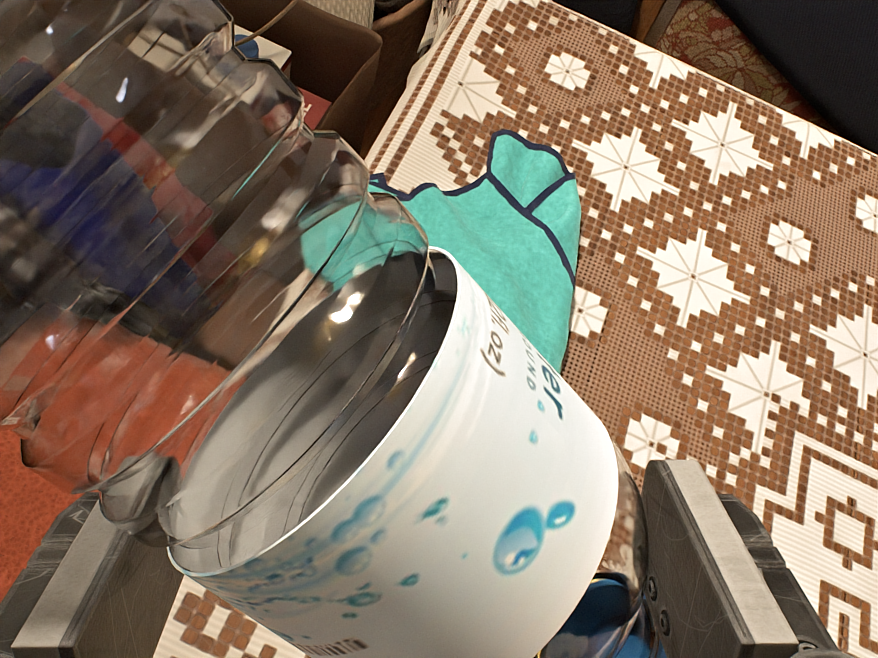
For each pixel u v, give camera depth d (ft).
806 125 2.140
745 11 2.550
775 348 1.765
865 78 2.587
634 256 1.793
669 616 0.350
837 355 1.800
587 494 0.321
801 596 0.311
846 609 1.505
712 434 1.617
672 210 1.890
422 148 1.768
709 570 0.305
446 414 0.275
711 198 1.942
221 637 1.224
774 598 0.310
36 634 0.268
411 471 0.268
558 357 1.550
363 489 0.262
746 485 1.583
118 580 0.304
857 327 1.856
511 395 0.302
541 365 0.339
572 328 1.655
